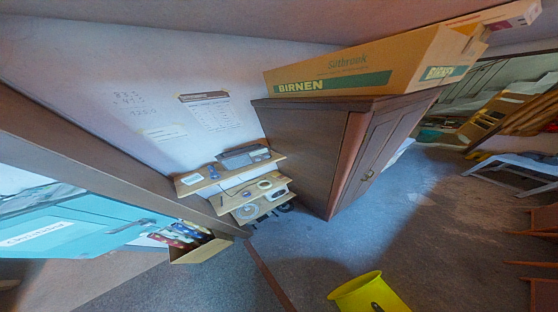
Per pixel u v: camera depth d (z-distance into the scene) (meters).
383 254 1.065
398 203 1.483
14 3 0.275
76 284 1.069
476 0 0.447
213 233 1.140
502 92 2.241
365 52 0.326
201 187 0.624
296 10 0.401
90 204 0.438
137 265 1.154
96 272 1.133
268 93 0.696
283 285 0.951
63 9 0.305
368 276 0.888
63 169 0.330
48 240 0.433
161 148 0.632
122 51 0.413
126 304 0.935
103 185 0.394
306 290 0.917
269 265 1.067
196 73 0.538
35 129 0.311
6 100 0.312
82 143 0.401
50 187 0.468
